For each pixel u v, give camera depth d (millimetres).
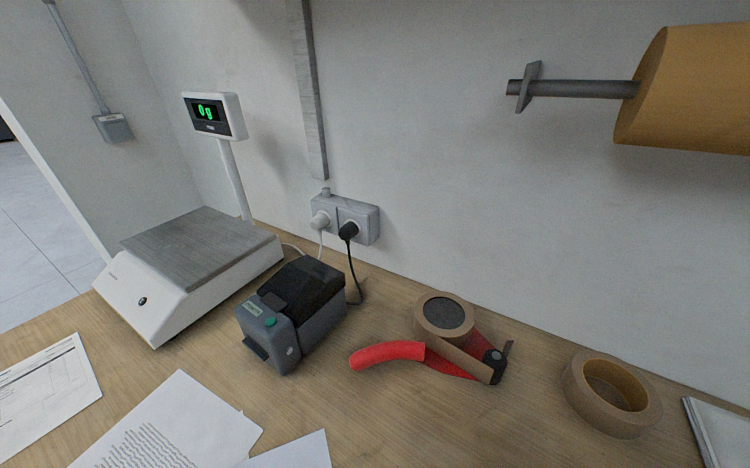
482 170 474
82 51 767
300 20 502
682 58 222
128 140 873
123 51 837
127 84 864
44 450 400
